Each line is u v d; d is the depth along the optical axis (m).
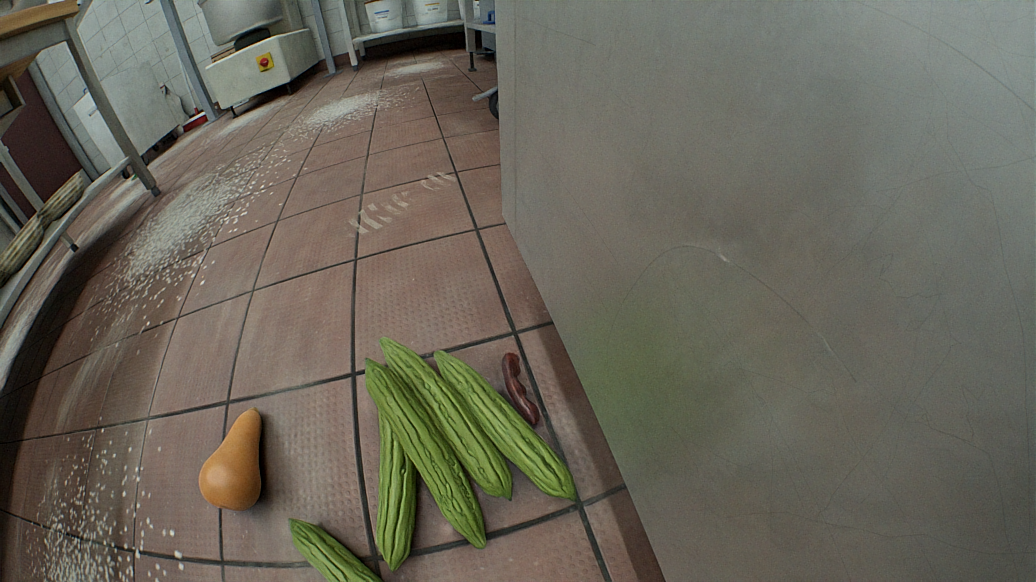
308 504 0.232
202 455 0.243
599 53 0.087
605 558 0.210
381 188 0.568
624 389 0.141
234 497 0.186
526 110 0.170
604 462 0.266
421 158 0.640
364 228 0.487
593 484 0.253
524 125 0.181
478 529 0.215
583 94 0.107
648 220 0.095
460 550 0.218
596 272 0.143
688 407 0.094
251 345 0.344
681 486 0.103
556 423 0.292
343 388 0.313
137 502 0.181
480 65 1.343
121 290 0.426
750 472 0.066
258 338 0.352
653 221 0.093
